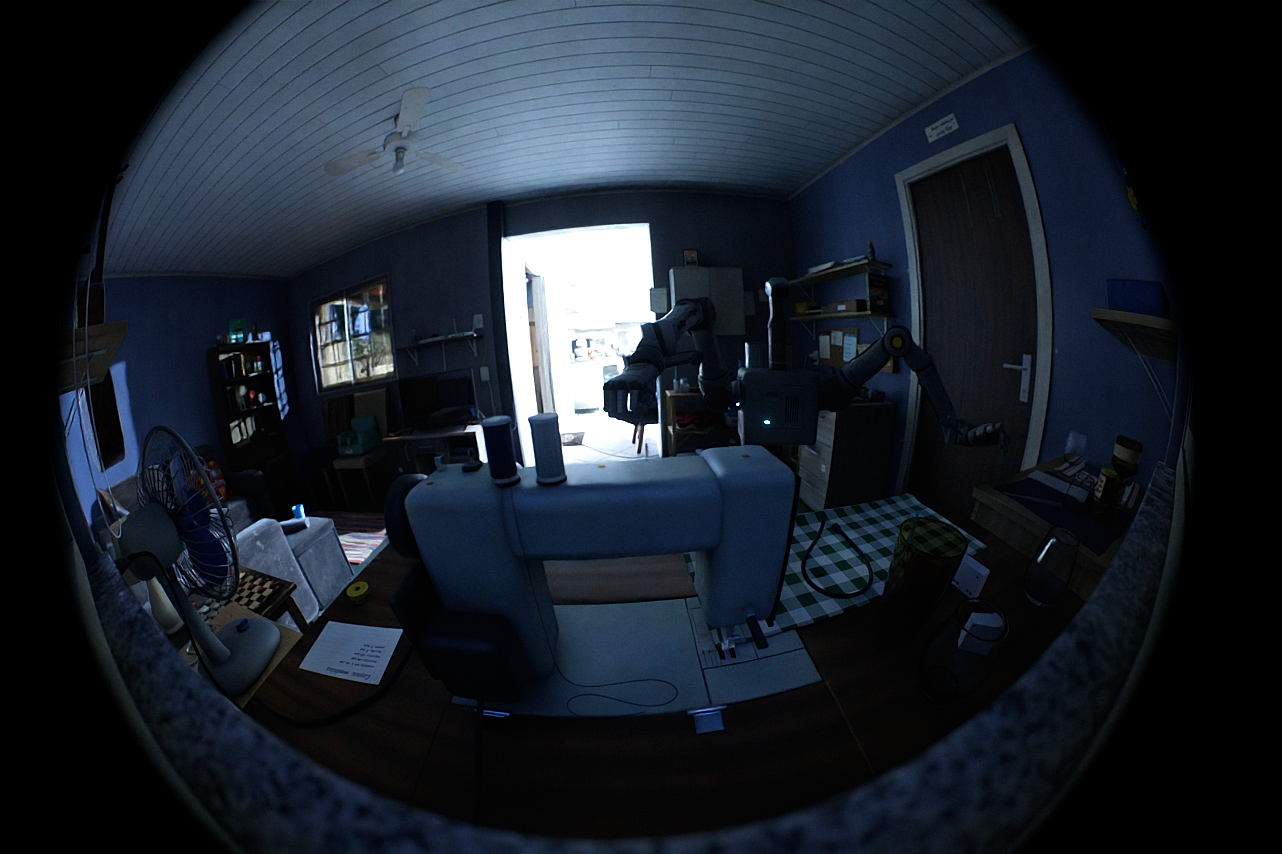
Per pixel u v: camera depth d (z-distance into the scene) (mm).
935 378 705
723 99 1176
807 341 2663
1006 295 743
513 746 226
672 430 2704
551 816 158
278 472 2413
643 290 7067
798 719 228
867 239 1601
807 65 769
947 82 455
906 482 1574
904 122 881
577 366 5317
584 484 262
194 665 184
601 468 292
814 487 1870
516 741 232
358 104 739
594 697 290
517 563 269
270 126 521
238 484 1563
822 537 527
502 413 2862
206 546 261
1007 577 280
